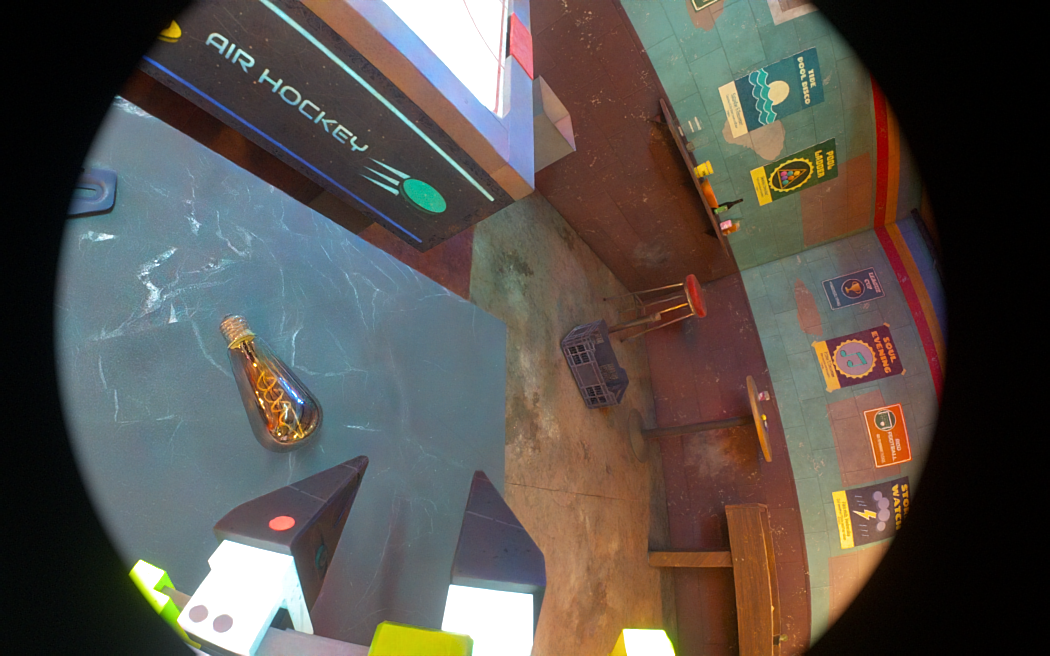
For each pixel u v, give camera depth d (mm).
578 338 2408
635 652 85
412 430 496
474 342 644
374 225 1506
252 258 389
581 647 1799
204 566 280
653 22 1808
